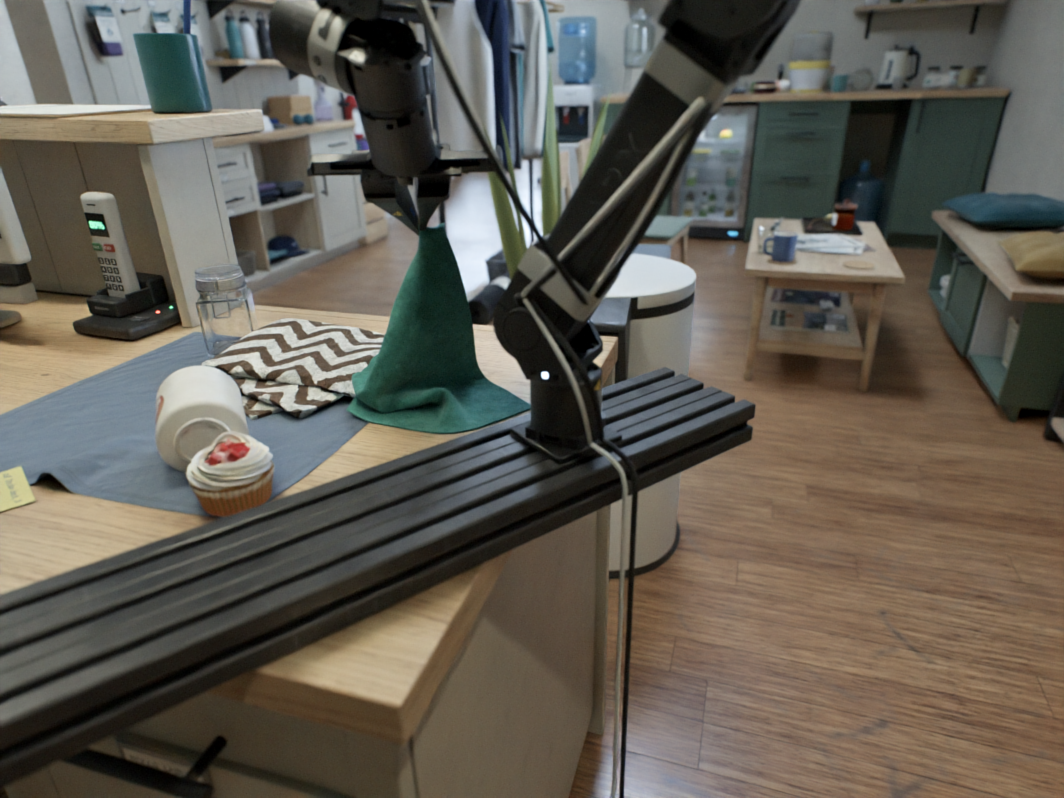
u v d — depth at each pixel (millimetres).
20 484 641
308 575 466
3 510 605
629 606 610
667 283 1426
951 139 4126
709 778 1200
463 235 5105
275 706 450
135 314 1025
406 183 619
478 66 2577
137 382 849
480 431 632
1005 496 1948
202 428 624
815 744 1257
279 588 457
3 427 748
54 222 1155
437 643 457
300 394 774
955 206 3081
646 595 1609
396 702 415
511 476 562
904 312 3356
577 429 583
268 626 433
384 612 483
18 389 839
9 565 540
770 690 1363
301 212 4280
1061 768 1214
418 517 513
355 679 431
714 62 453
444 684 532
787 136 4360
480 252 4627
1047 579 1641
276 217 4347
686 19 426
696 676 1396
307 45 541
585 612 1066
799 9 4593
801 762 1225
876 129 4734
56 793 635
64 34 3030
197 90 1004
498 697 673
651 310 1400
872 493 1970
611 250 508
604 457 586
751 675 1397
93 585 454
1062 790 1179
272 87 4242
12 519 595
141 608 433
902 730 1281
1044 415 2376
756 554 1736
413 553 482
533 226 455
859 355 2527
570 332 550
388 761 471
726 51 432
